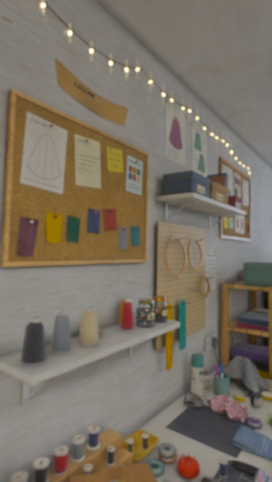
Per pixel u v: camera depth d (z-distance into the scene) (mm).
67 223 960
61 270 955
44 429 890
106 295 1120
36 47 902
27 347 726
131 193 1235
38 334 736
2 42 815
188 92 1706
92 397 1049
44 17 928
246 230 2469
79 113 1034
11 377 812
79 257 999
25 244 837
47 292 911
